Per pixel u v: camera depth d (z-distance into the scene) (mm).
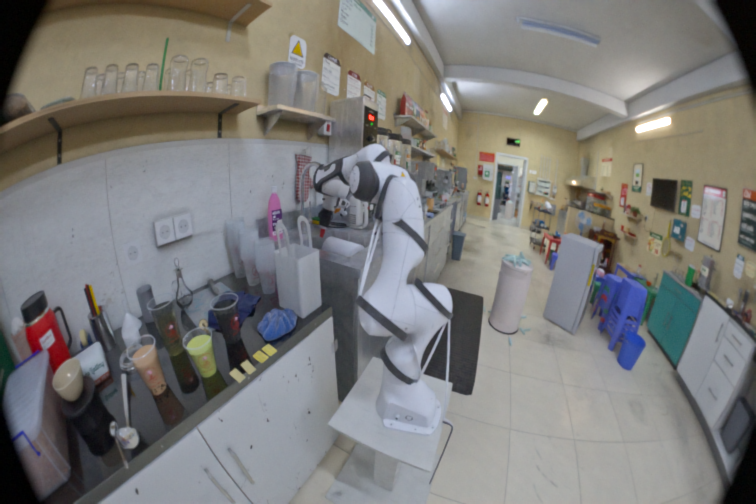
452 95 4999
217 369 490
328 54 1317
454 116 6193
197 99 552
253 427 524
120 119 372
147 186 553
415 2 2095
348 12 1347
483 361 1649
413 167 3076
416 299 541
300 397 727
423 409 599
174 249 715
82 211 295
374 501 765
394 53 2181
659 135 1479
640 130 2007
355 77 1662
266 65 934
